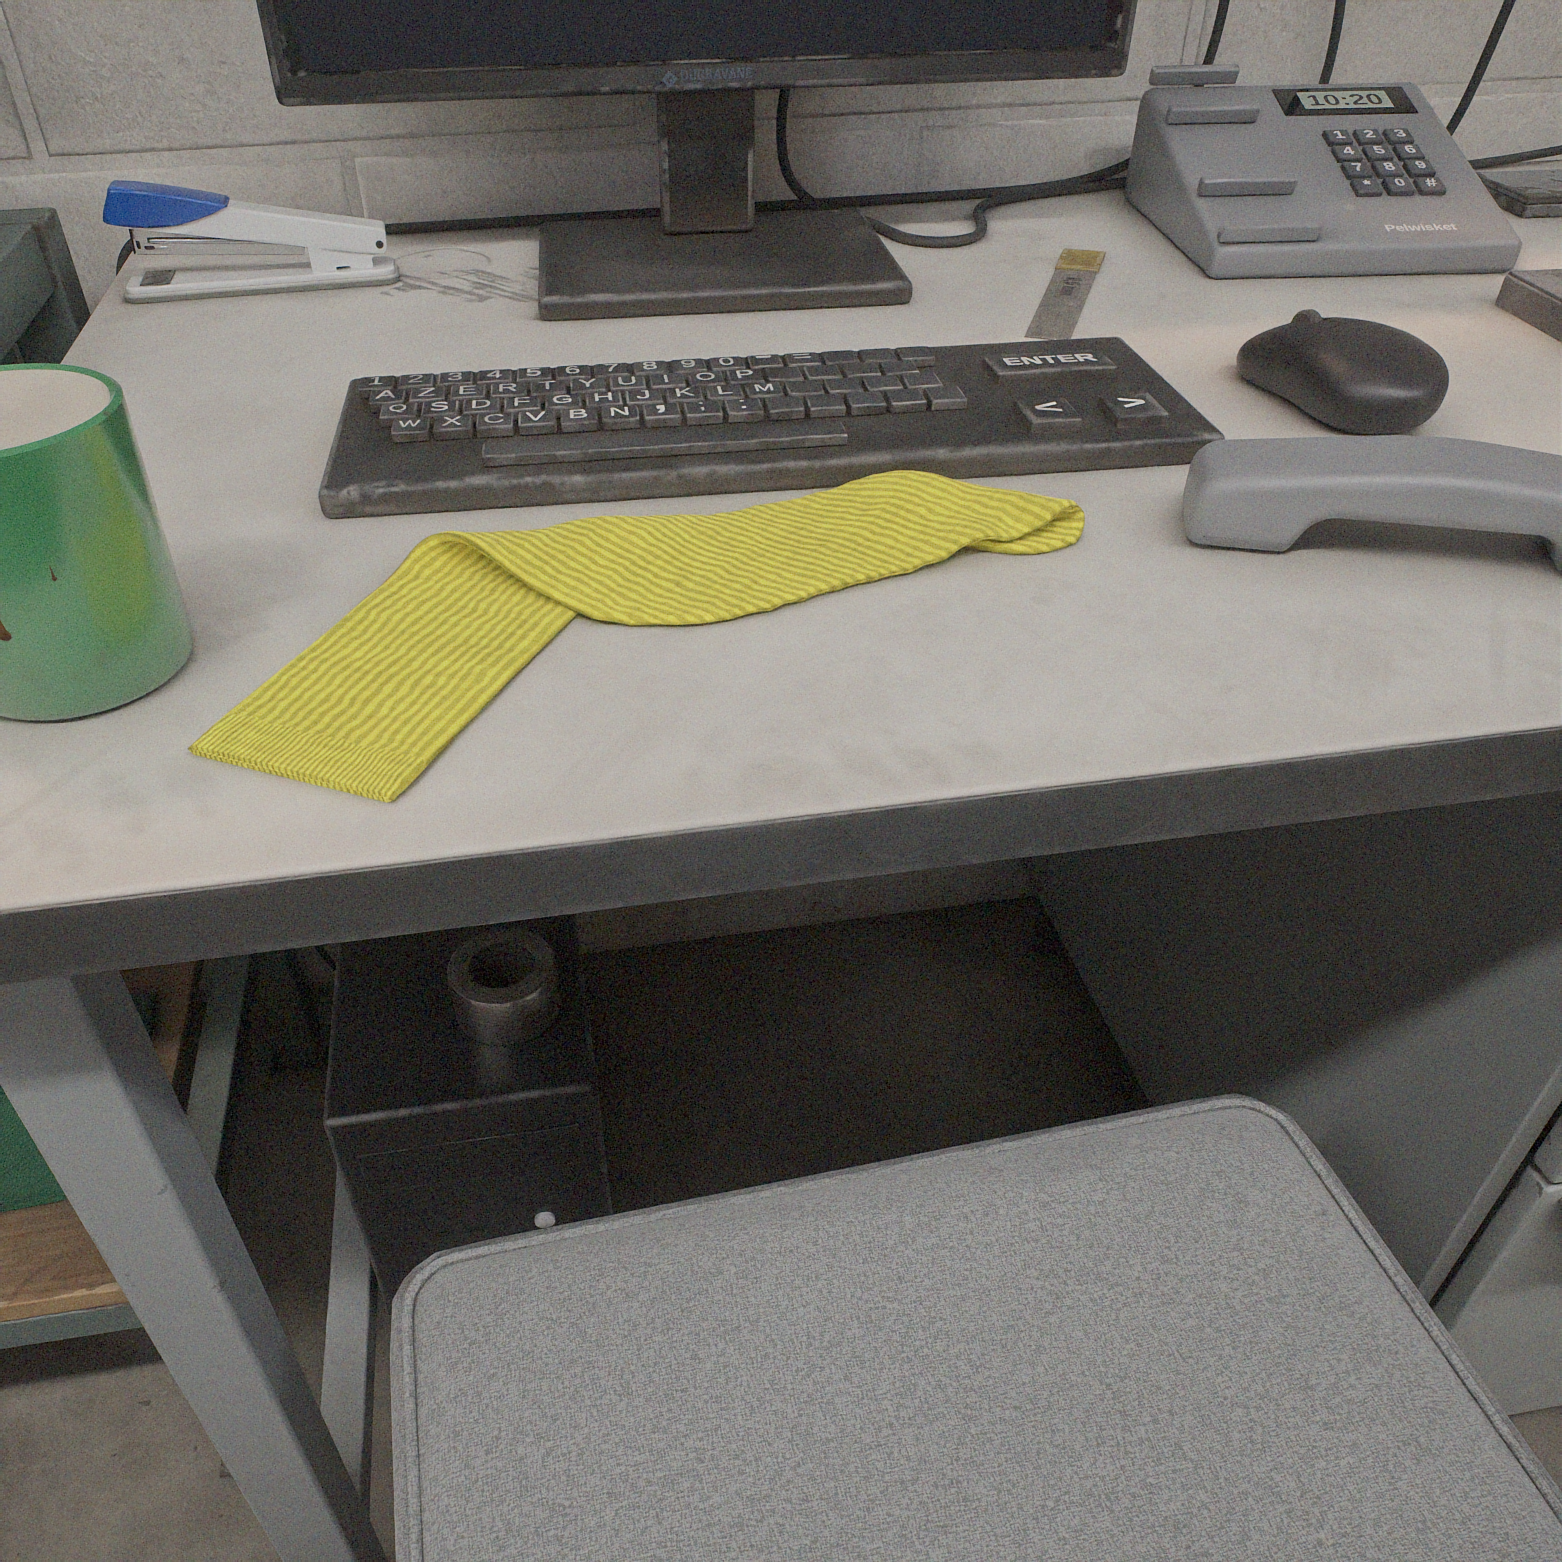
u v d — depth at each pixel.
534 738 0.421
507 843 0.380
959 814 0.398
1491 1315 0.773
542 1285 0.586
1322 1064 0.847
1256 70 0.934
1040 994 1.342
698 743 0.418
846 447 0.564
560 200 0.912
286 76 0.722
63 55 0.812
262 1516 0.703
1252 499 0.495
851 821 0.392
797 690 0.441
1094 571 0.503
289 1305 1.081
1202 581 0.495
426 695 0.435
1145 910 1.080
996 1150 0.651
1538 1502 0.513
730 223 0.823
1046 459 0.566
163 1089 0.519
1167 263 0.812
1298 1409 0.535
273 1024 1.241
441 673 0.445
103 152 0.849
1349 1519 0.503
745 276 0.758
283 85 0.725
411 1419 0.548
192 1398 0.615
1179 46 0.915
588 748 0.416
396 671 0.447
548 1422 0.531
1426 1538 0.496
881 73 0.750
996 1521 0.507
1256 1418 0.534
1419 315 0.729
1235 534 0.505
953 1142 1.199
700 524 0.524
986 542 0.515
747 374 0.619
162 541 0.435
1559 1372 0.849
